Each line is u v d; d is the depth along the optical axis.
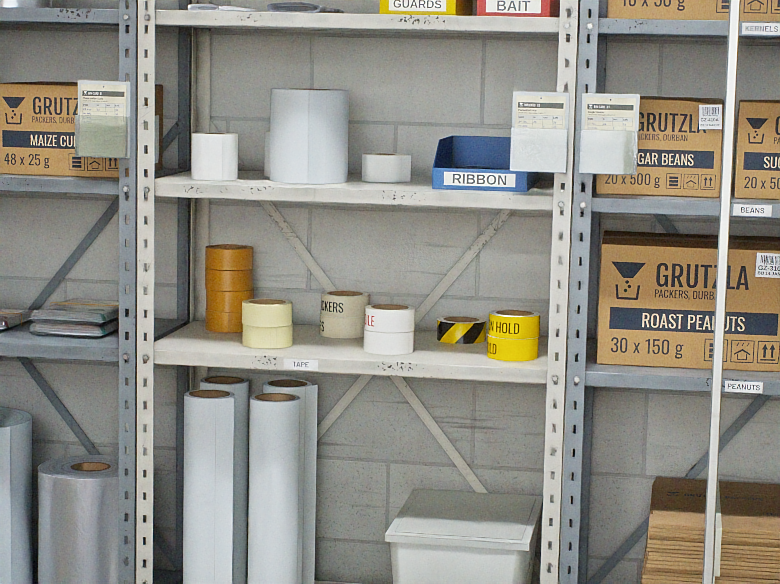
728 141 1.062
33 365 4.329
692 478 4.103
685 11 3.634
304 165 3.803
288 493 3.926
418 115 4.104
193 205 4.189
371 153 3.952
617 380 3.657
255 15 3.680
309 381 4.229
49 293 4.299
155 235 4.244
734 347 3.708
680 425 4.099
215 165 3.833
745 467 4.087
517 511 3.999
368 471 4.234
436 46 4.077
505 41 4.050
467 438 4.184
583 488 4.147
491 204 3.652
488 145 4.010
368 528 4.252
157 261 4.251
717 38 3.973
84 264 4.282
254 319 3.850
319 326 4.186
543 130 3.598
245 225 4.205
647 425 4.111
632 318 3.729
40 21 3.757
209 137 3.827
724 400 4.075
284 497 3.922
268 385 4.081
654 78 4.007
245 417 4.123
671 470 4.116
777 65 3.959
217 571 3.968
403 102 4.106
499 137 4.004
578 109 3.593
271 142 3.854
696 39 3.980
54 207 4.276
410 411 4.198
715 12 3.623
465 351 3.881
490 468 4.185
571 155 3.607
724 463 4.094
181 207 4.216
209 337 3.994
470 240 4.122
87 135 3.744
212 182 3.796
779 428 4.063
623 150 3.574
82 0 4.198
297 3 3.750
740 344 3.706
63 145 3.862
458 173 3.730
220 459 3.935
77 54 4.217
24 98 3.862
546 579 3.730
